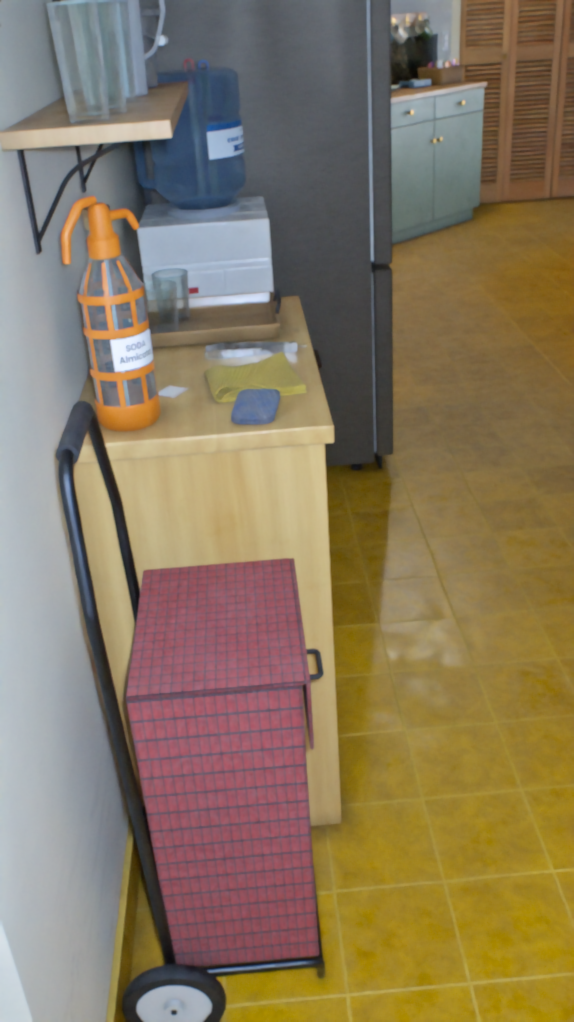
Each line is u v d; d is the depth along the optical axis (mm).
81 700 1399
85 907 1312
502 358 4022
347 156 2643
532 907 1619
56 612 1284
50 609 1251
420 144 5800
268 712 1199
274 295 1891
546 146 6731
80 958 1256
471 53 6402
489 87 6513
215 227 2238
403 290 5040
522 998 1475
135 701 1177
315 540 1499
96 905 1385
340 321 2873
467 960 1538
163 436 1402
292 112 2579
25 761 1069
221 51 2496
